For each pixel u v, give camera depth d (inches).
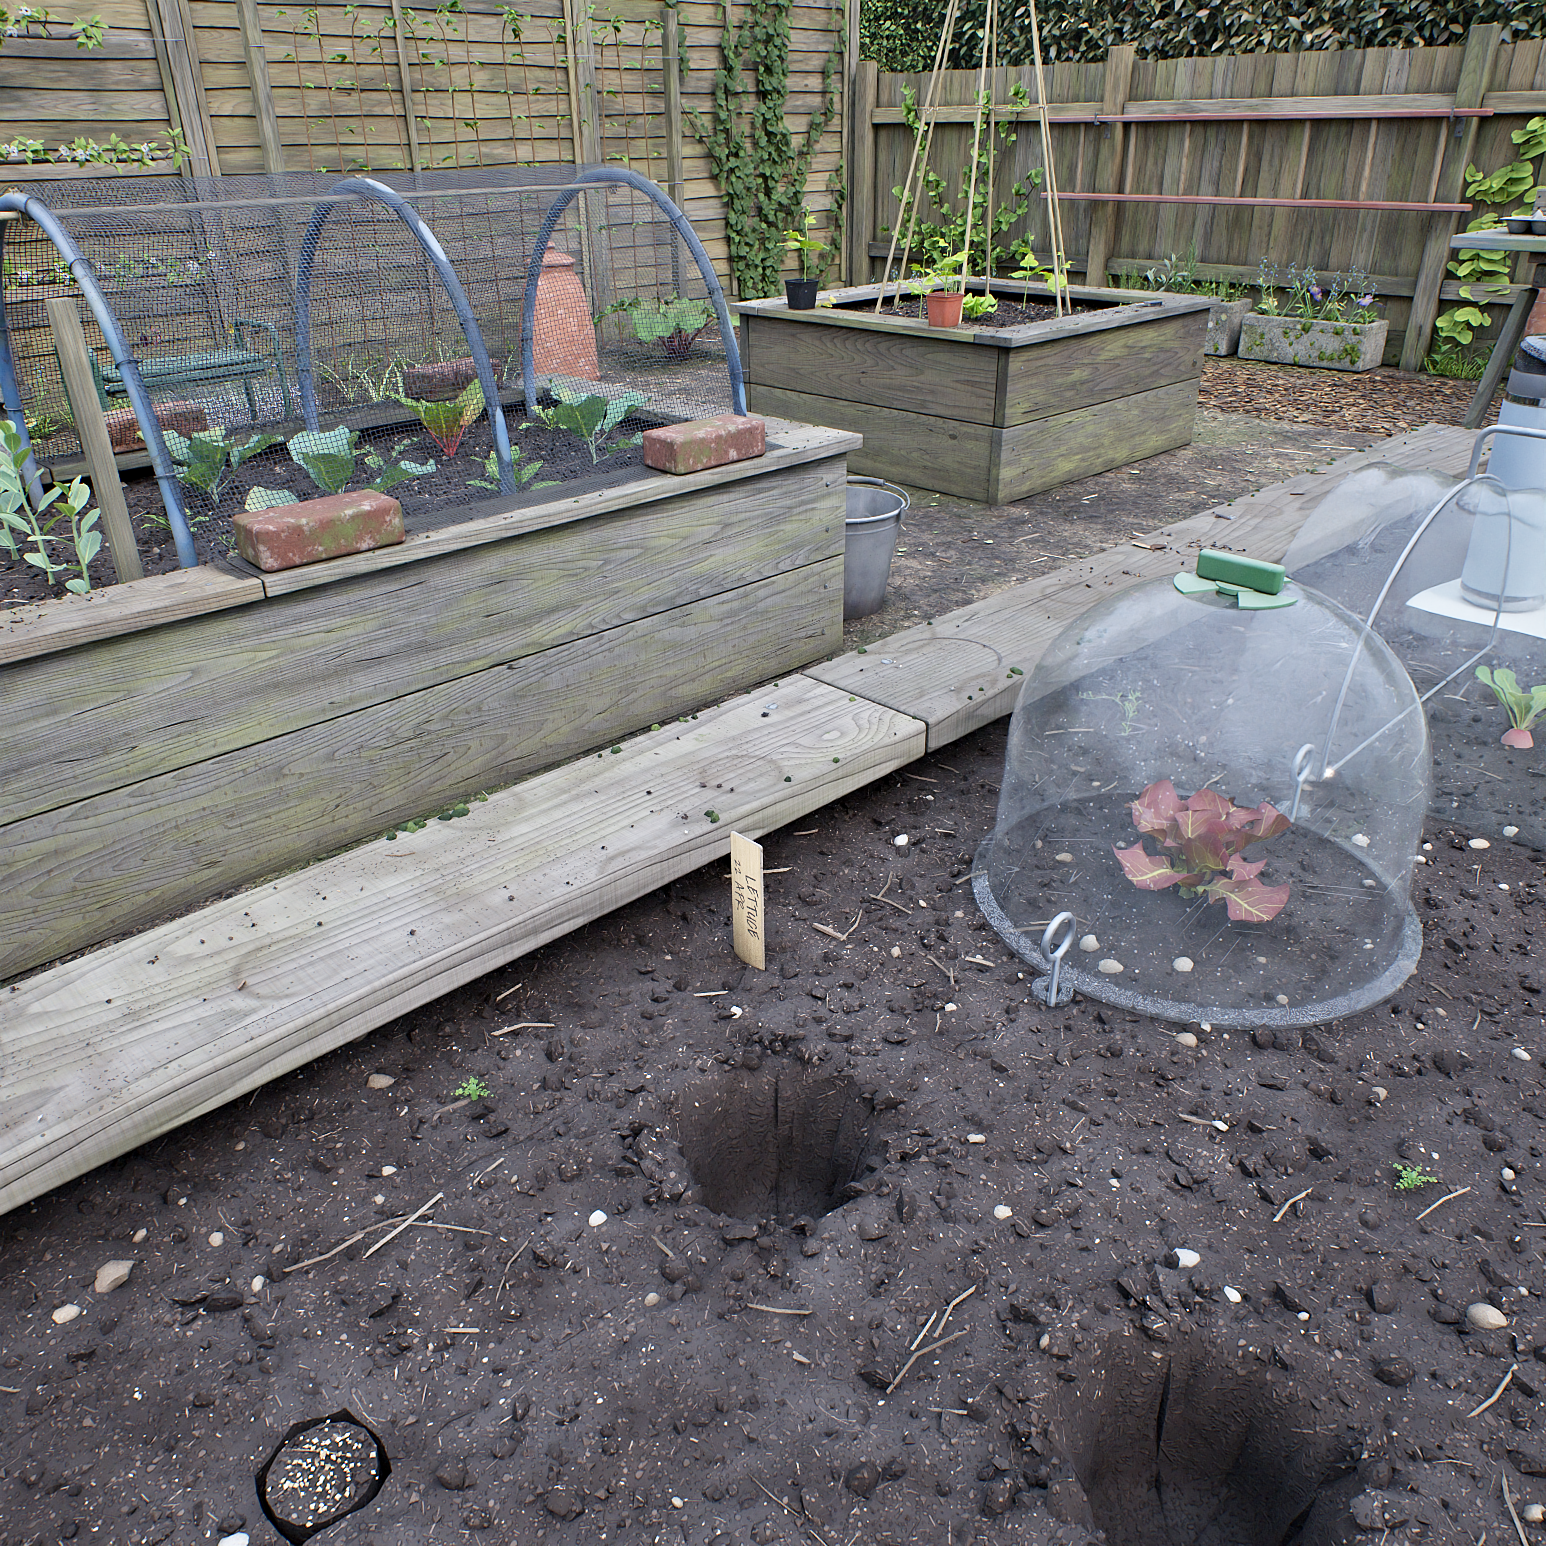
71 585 69.83
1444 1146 23.75
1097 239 248.06
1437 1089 25.12
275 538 67.48
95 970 24.75
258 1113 24.96
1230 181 229.49
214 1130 24.64
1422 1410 18.82
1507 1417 18.77
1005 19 315.22
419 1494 17.95
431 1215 22.66
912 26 319.99
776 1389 19.41
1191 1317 20.38
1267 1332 19.87
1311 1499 18.65
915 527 136.15
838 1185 25.77
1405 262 212.90
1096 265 250.02
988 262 170.44
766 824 31.01
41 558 74.77
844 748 33.06
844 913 30.95
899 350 146.27
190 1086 22.15
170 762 67.89
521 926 26.41
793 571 97.50
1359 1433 18.61
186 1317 20.72
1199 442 170.39
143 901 69.39
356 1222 22.62
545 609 82.04
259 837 73.04
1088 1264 21.38
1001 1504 17.57
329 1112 25.02
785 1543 17.22
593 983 28.59
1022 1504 17.62
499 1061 26.23
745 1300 20.83
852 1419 18.99
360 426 105.79
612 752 33.00
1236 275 232.16
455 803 81.66
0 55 173.61
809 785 31.70
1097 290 169.46
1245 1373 19.74
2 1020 23.39
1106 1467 20.60
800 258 287.10
